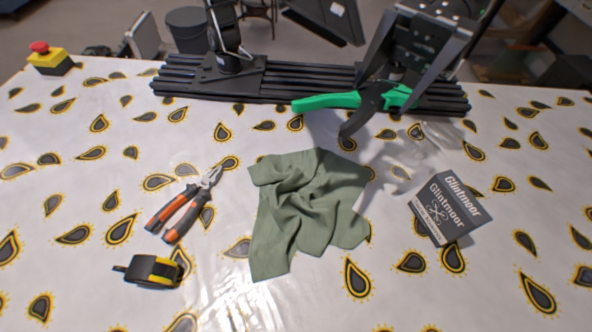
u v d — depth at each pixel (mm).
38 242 454
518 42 2113
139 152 580
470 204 392
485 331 394
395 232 485
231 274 432
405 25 322
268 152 592
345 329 390
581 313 413
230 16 549
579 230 499
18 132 605
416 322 398
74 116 642
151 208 499
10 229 466
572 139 647
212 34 566
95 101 677
